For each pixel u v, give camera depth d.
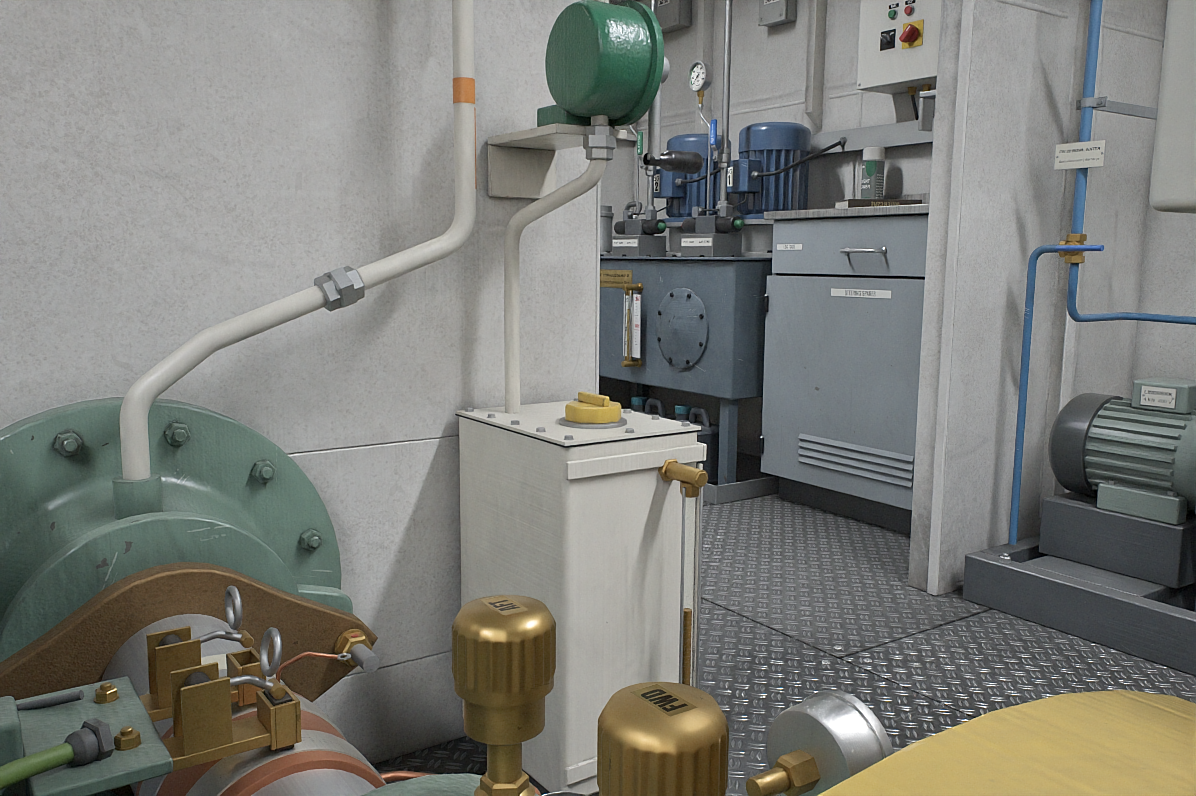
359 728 1.387
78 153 1.105
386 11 1.283
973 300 2.075
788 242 2.793
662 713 0.386
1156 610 1.782
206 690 0.644
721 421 2.994
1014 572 2.006
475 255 1.399
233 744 0.659
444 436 1.407
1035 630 1.942
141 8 1.123
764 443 2.934
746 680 1.697
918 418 2.138
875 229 2.541
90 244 1.122
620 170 4.057
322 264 1.275
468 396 1.420
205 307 1.200
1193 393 1.911
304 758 0.677
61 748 0.602
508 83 1.396
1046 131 2.147
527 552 1.257
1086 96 1.931
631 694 0.403
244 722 0.688
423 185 1.341
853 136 3.081
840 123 3.182
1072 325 2.209
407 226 1.335
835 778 0.534
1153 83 2.367
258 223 1.224
